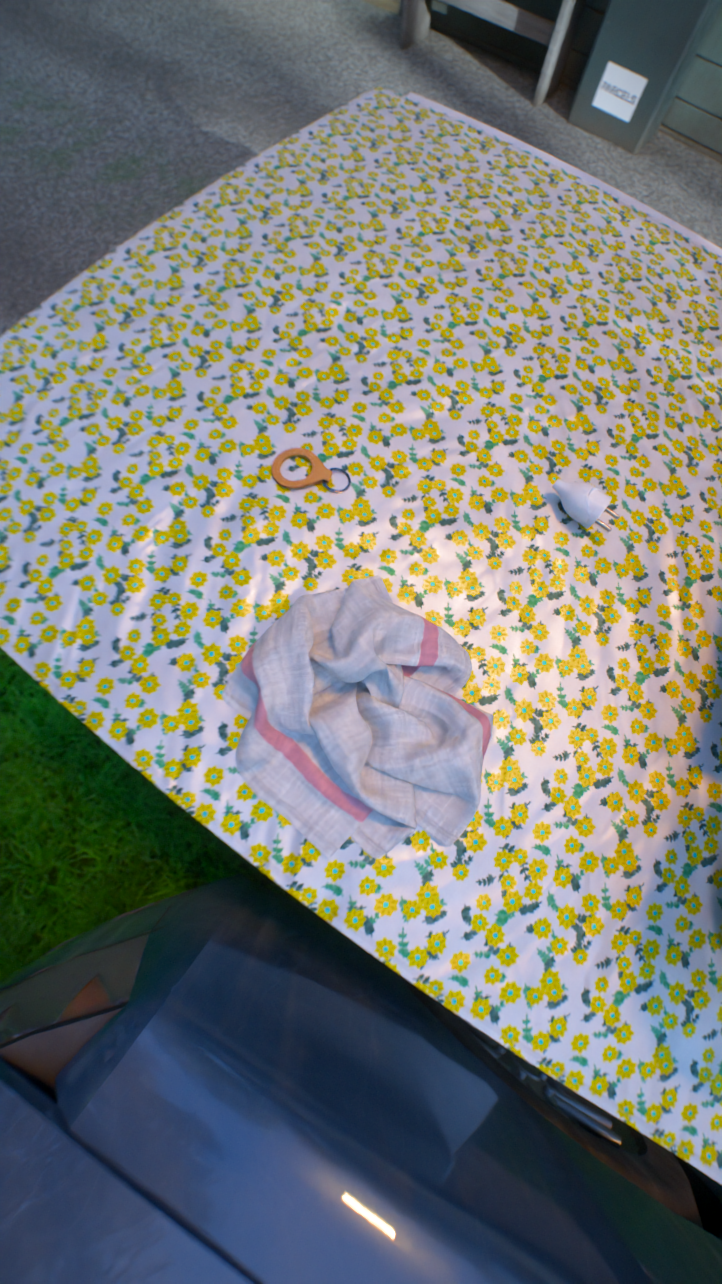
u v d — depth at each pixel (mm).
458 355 487
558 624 413
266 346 476
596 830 369
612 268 547
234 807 360
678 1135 309
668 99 1872
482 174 586
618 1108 314
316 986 490
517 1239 265
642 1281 289
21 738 1122
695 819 375
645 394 492
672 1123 311
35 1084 358
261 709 342
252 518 423
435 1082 414
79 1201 267
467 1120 376
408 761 344
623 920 352
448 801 365
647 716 396
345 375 471
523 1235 270
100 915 1046
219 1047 333
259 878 1083
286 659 348
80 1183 273
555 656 405
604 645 411
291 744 372
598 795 377
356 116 611
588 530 440
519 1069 712
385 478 441
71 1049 369
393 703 368
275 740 364
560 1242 282
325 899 346
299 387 464
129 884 1064
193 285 497
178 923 521
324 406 459
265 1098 303
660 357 509
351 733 342
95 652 384
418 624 373
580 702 396
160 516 419
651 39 1671
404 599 411
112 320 478
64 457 430
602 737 389
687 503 457
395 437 454
